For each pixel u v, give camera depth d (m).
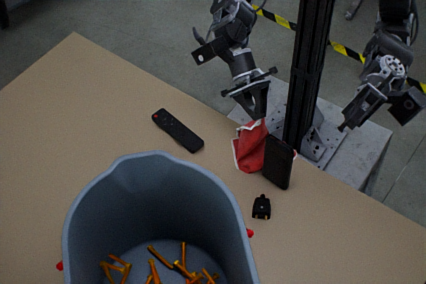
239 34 1.344
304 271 1.267
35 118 1.515
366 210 1.354
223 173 1.415
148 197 1.191
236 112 1.902
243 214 1.350
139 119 1.512
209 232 1.221
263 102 1.342
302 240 1.310
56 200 1.372
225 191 1.074
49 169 1.423
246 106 1.354
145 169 1.141
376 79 1.195
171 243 1.303
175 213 1.232
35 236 1.316
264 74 1.304
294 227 1.329
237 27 1.345
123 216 1.203
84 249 1.122
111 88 1.574
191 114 1.521
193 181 1.133
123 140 1.473
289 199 1.372
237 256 1.085
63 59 1.638
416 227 1.327
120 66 1.621
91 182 1.085
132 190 1.164
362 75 1.269
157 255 1.272
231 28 1.333
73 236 1.057
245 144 1.398
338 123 1.874
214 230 1.199
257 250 1.297
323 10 1.374
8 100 1.551
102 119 1.512
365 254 1.289
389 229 1.325
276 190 1.387
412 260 1.279
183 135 1.460
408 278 1.255
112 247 1.238
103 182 1.101
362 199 1.371
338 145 1.812
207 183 1.109
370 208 1.357
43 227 1.330
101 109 1.532
